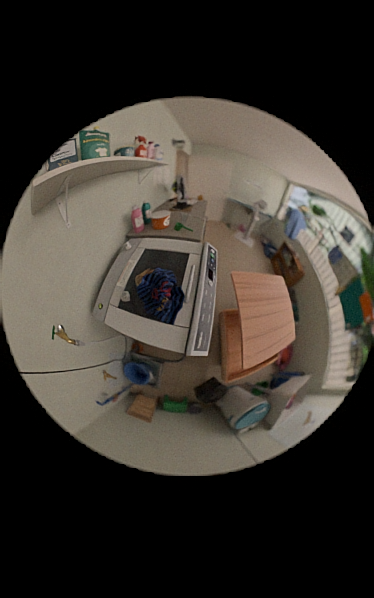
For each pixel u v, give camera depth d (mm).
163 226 628
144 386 720
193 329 338
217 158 654
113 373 456
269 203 1381
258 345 479
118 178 198
